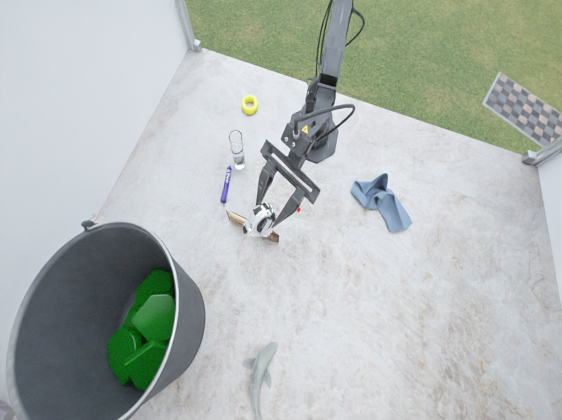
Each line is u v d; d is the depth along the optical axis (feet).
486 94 7.080
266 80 3.099
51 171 1.852
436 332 2.138
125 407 1.468
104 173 2.345
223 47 7.308
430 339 2.116
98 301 1.764
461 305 2.228
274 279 2.239
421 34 7.900
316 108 1.461
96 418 1.310
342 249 2.366
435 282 2.291
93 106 2.073
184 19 2.907
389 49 7.584
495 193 2.658
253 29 7.646
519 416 1.945
